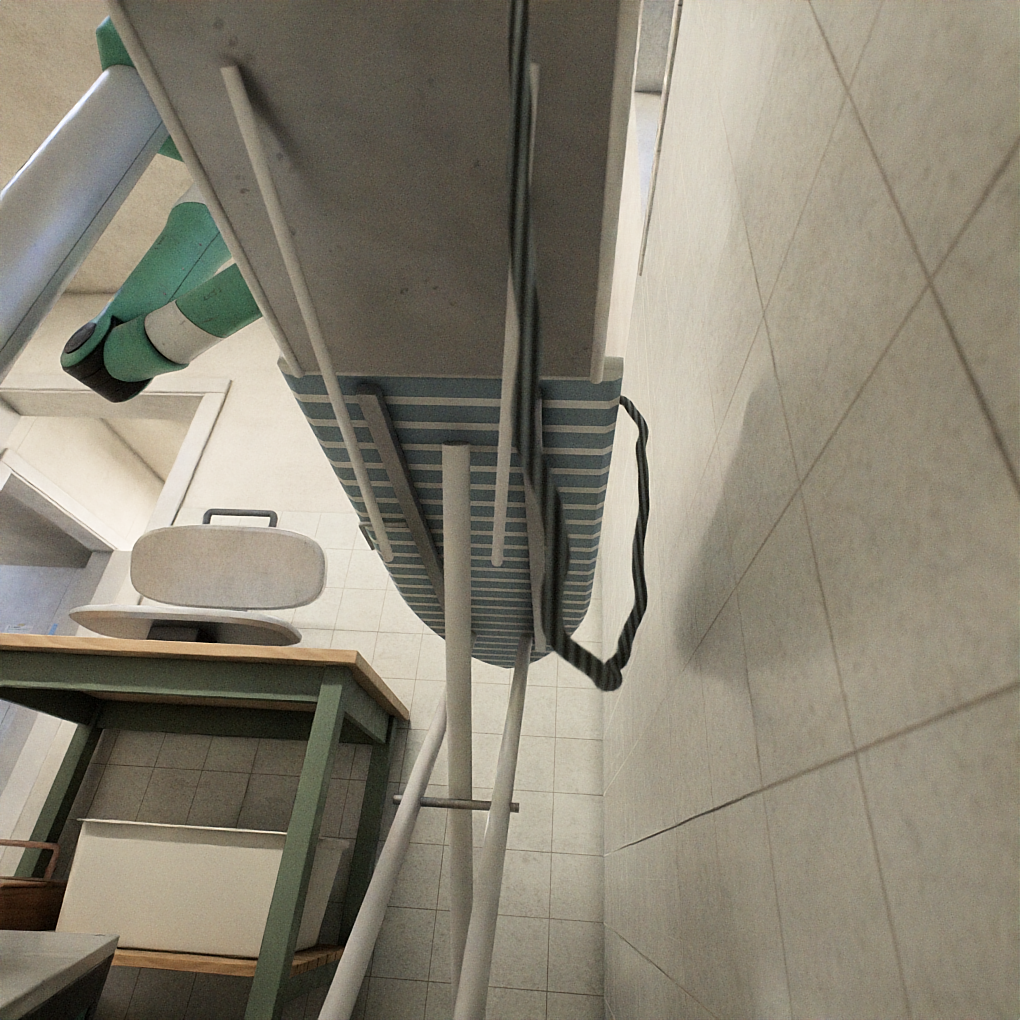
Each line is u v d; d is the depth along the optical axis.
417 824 1.742
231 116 0.438
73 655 1.445
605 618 1.888
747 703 0.459
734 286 0.532
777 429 0.413
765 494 0.433
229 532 1.892
